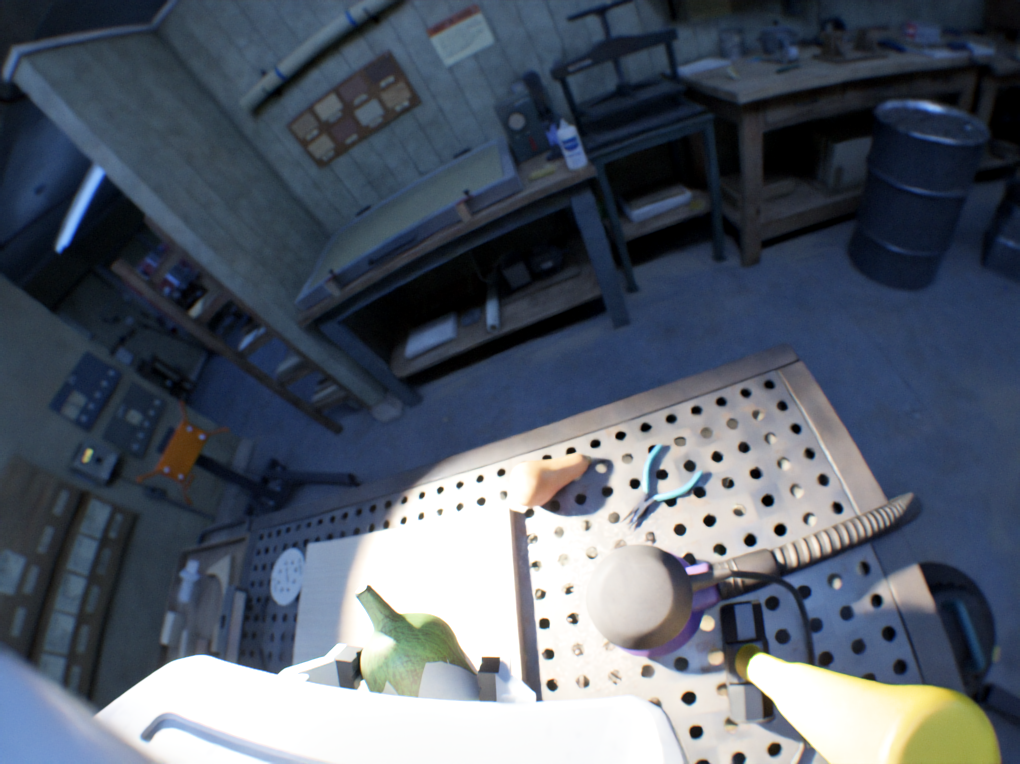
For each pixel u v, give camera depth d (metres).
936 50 0.676
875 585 0.292
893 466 0.941
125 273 1.131
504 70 1.373
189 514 2.076
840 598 0.305
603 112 1.209
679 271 1.829
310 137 1.464
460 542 0.528
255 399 3.303
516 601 0.452
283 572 0.669
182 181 1.024
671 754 0.073
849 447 0.380
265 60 1.120
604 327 1.833
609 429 0.550
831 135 1.257
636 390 1.562
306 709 0.093
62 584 1.127
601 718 0.097
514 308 1.857
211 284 1.372
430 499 0.618
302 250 1.687
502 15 1.165
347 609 0.540
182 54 0.959
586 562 0.458
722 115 1.194
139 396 1.933
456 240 1.331
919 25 0.680
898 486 0.904
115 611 1.362
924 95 0.843
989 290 0.973
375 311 2.224
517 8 1.144
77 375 1.517
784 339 1.373
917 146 0.760
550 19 1.192
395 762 0.077
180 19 0.834
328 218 1.856
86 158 2.200
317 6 0.996
